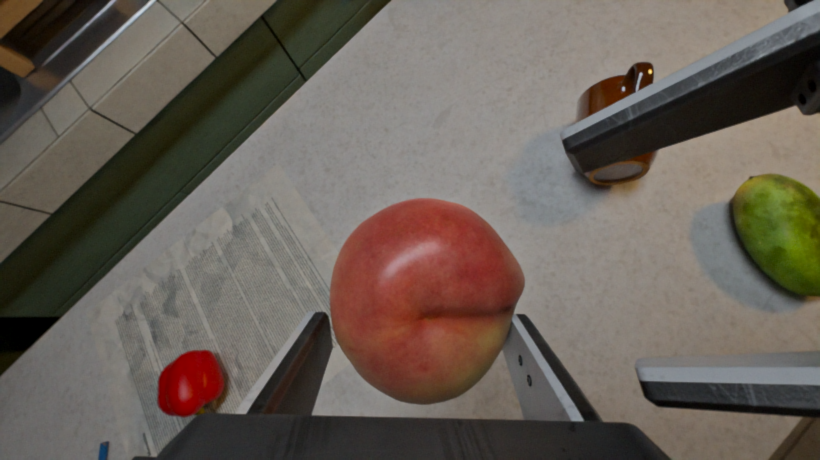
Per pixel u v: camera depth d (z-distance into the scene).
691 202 0.394
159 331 0.501
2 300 0.577
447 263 0.093
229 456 0.054
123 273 0.549
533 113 0.472
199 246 0.531
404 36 0.567
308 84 0.583
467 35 0.539
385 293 0.093
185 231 0.547
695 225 0.386
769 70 0.068
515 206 0.439
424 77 0.533
